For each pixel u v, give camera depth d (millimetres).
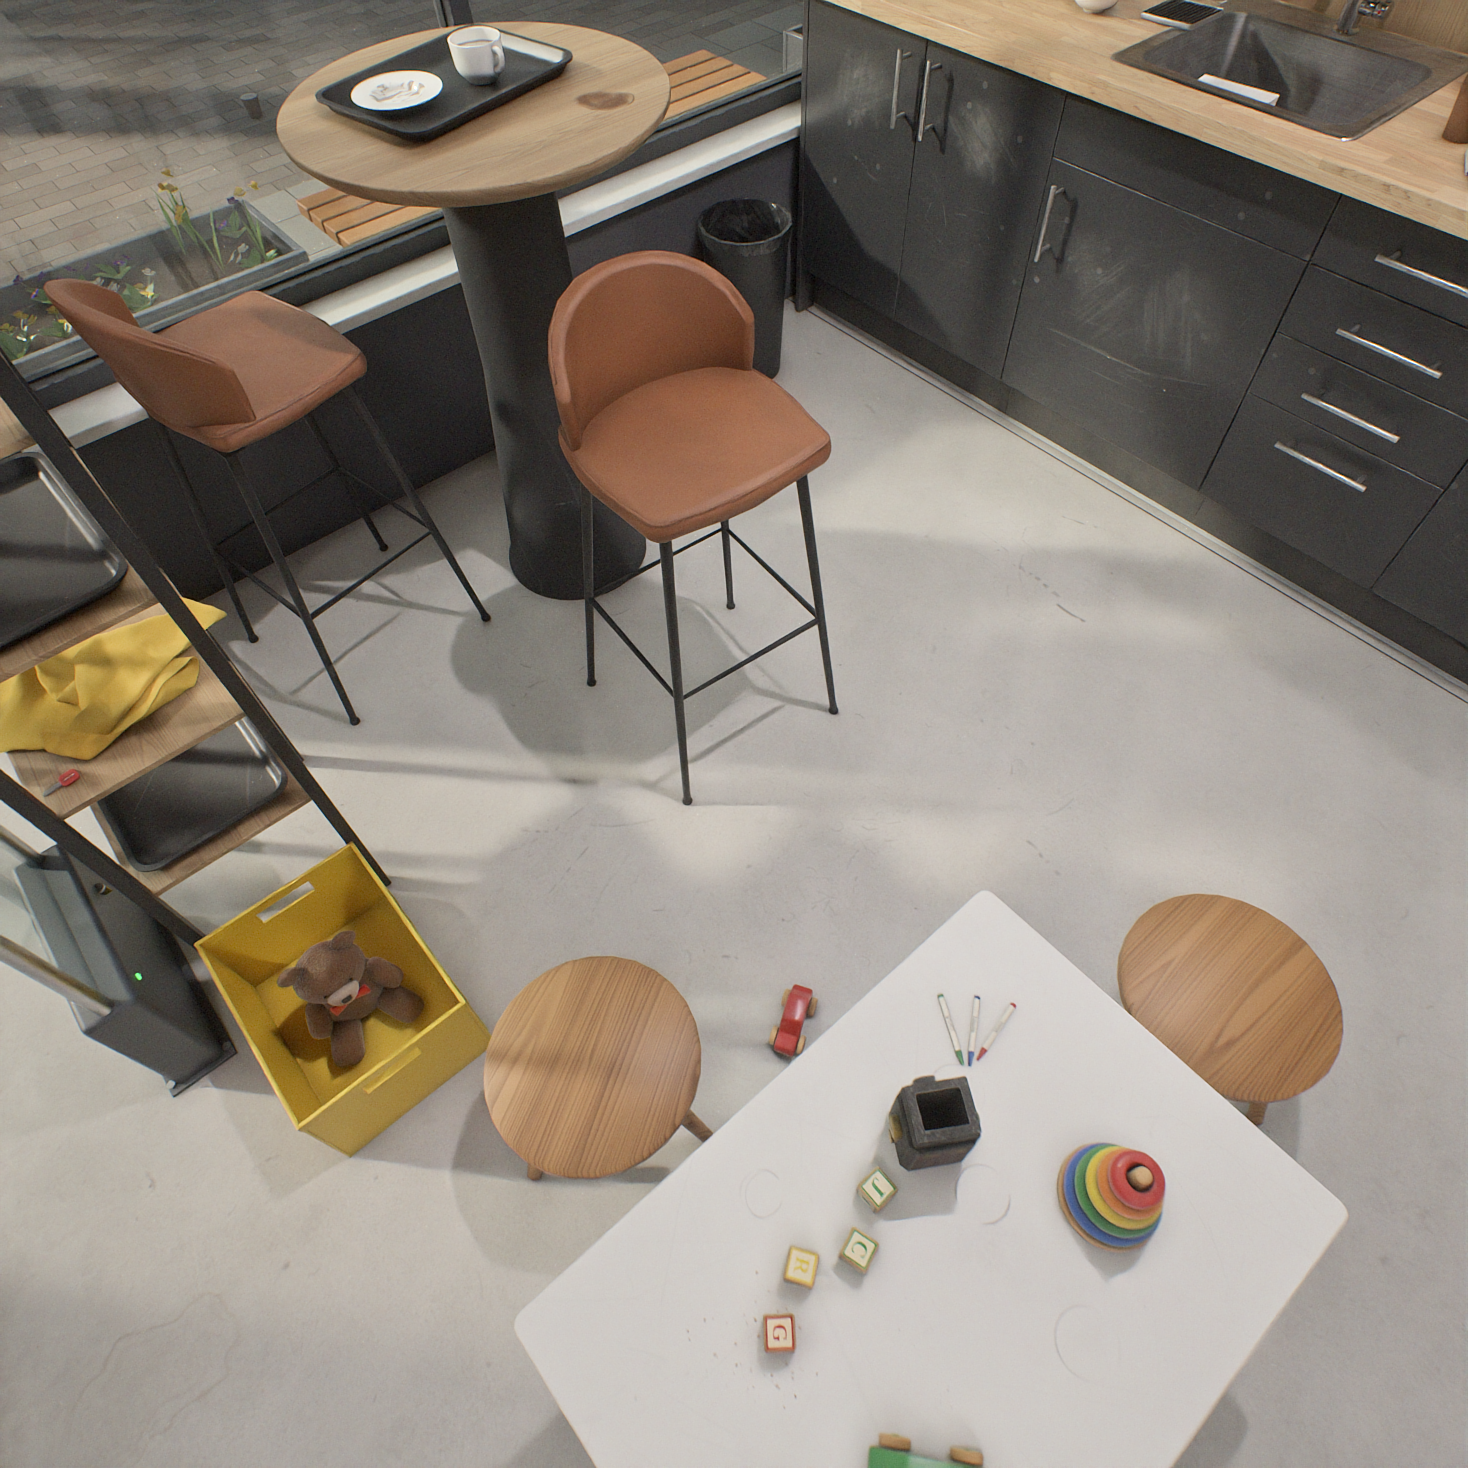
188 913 1878
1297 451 2006
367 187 1414
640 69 1633
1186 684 2144
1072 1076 1173
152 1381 1430
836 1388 995
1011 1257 1061
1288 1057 1392
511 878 1904
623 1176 1579
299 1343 1454
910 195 2455
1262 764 2015
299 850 1954
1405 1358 1407
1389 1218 1514
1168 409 2225
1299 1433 1359
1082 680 2158
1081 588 2323
